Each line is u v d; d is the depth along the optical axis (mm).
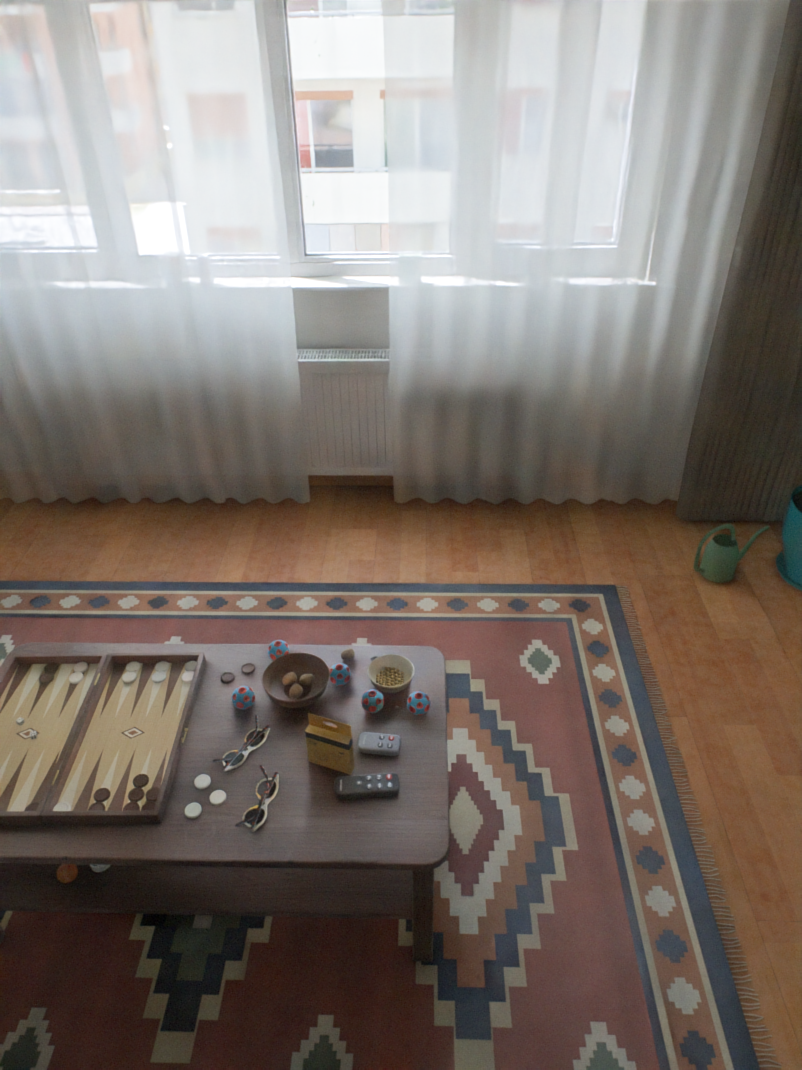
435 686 1900
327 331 3059
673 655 2581
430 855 1542
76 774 1702
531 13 2291
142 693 1888
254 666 1953
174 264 2734
